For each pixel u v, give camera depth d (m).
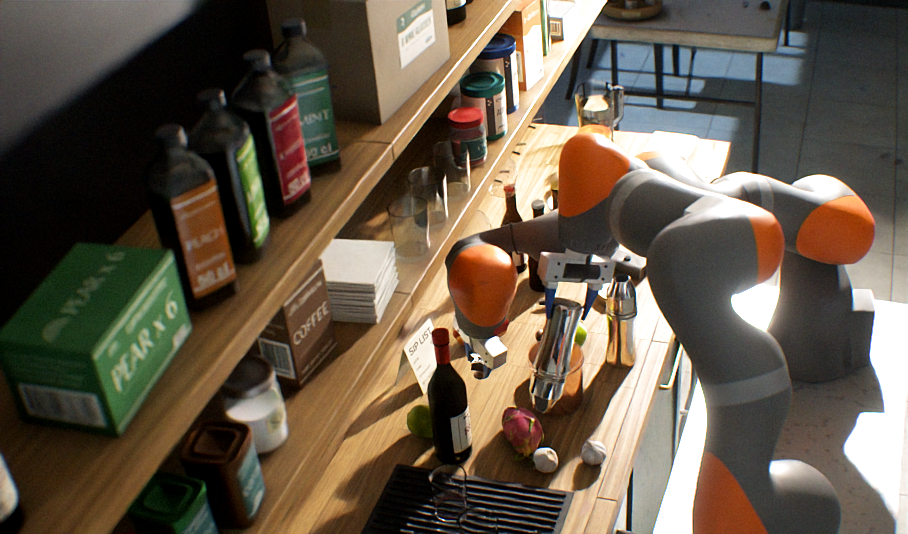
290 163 1.562
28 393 1.238
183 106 1.719
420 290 1.951
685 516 2.207
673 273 1.626
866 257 4.297
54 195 1.452
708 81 5.701
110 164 1.562
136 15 1.571
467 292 2.144
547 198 3.070
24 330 1.215
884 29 6.127
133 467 1.194
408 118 1.828
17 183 1.378
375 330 1.837
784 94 5.520
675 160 2.203
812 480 1.664
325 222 1.582
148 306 1.283
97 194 1.542
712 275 1.622
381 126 1.813
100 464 1.201
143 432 1.241
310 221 1.588
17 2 1.329
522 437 2.220
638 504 2.580
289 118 1.539
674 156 2.223
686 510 2.220
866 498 2.185
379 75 1.779
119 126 1.570
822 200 2.285
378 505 2.168
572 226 2.026
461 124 2.202
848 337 2.487
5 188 1.357
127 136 1.592
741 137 5.182
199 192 1.351
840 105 5.380
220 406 1.708
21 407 1.256
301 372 1.716
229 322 1.404
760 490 1.627
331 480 2.242
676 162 2.196
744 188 2.222
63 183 1.467
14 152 1.365
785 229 2.275
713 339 1.633
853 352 2.504
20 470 1.200
